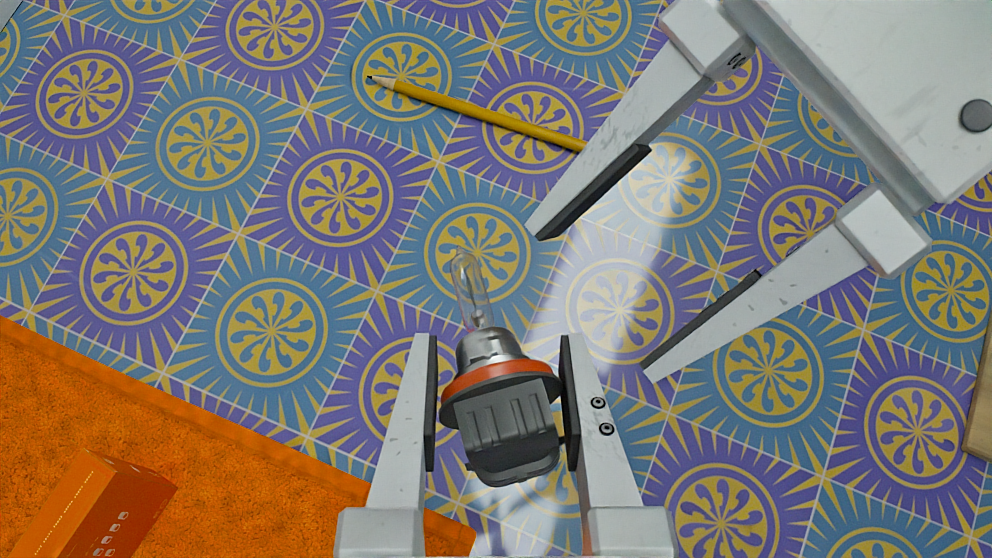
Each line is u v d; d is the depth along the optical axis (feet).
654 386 1.603
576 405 0.642
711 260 1.686
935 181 0.500
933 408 1.603
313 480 1.520
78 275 1.642
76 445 1.527
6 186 1.698
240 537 1.486
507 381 0.643
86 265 1.649
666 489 1.543
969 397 1.612
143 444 1.532
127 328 1.612
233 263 1.658
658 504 1.535
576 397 0.647
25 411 1.543
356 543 0.538
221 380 1.585
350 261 1.666
